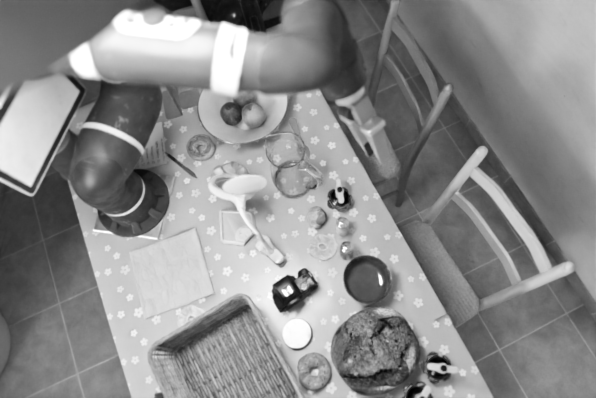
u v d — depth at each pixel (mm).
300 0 615
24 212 2132
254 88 578
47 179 2185
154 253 1226
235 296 1046
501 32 1578
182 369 1114
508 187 1987
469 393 1056
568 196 1624
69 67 564
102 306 1949
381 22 2371
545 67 1445
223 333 1138
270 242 1178
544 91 1501
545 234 1865
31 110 800
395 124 2158
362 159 1617
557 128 1521
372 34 2350
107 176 922
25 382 1860
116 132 918
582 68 1300
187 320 1149
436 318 1120
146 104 964
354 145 1642
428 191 2028
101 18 270
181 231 1247
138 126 952
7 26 251
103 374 1849
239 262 1205
